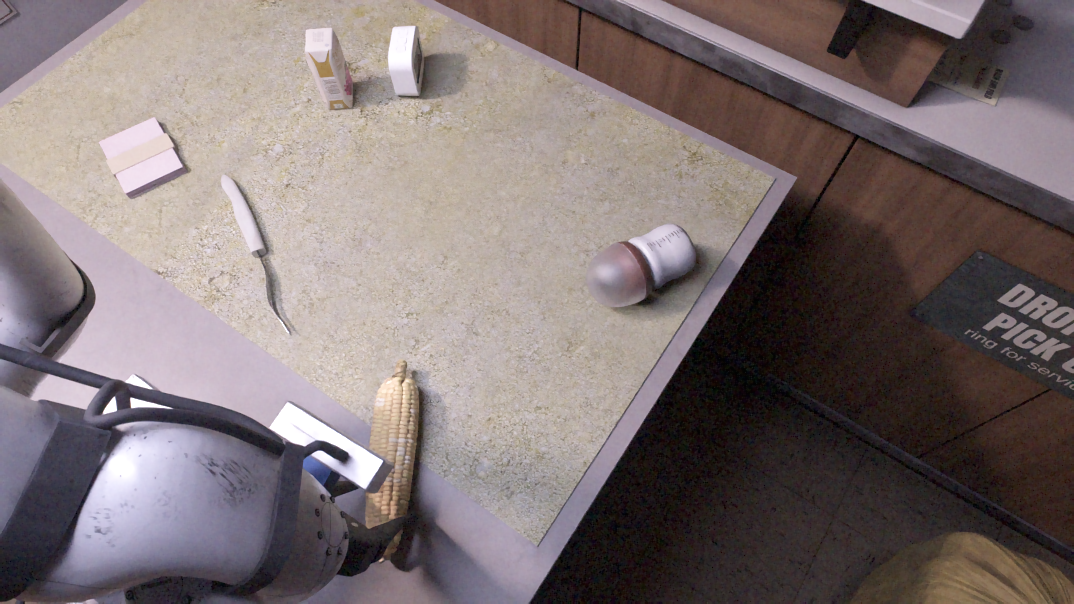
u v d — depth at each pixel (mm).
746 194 856
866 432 1463
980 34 901
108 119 921
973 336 1067
